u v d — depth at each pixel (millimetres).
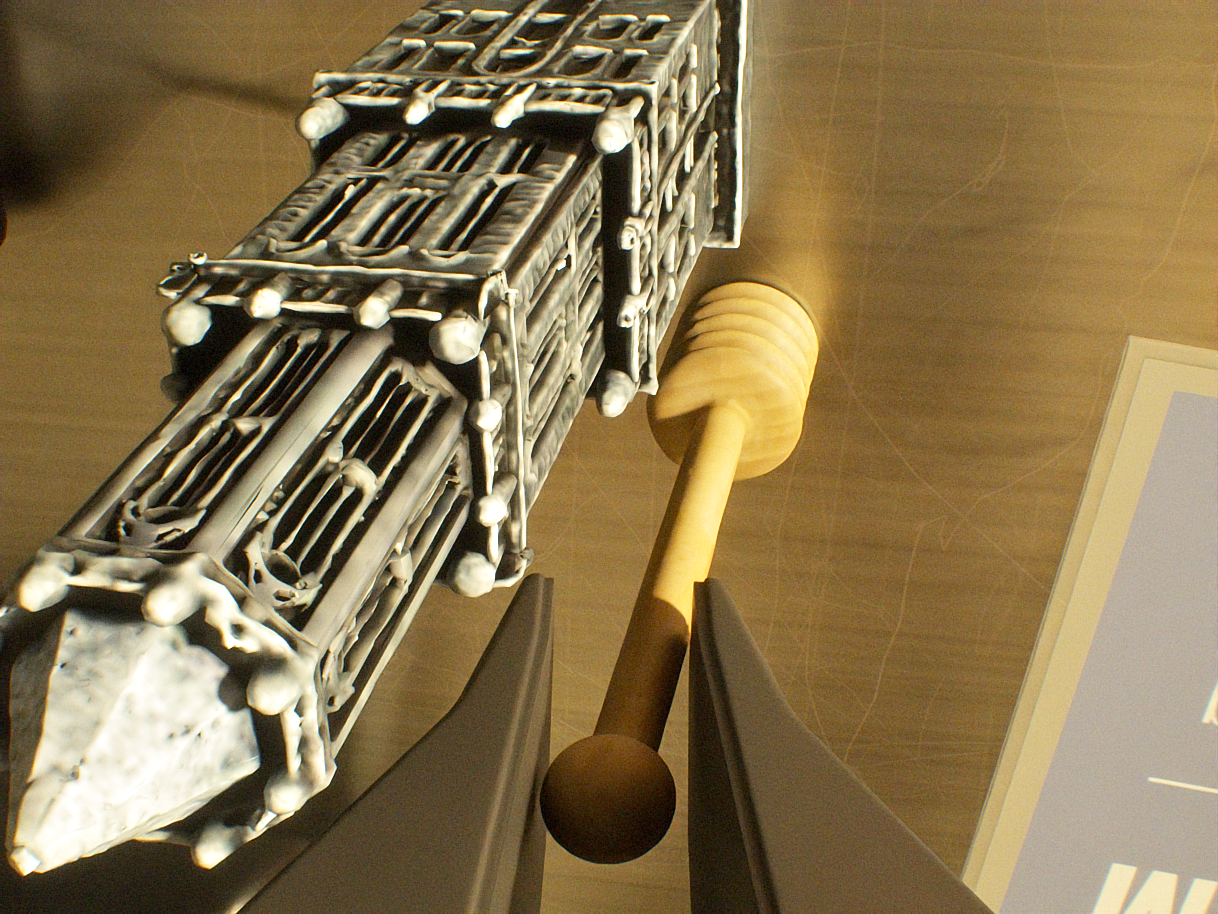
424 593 124
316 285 132
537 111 162
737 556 263
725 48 209
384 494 118
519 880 142
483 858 125
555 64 175
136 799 96
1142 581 249
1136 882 279
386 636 117
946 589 258
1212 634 251
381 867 124
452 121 169
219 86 239
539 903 164
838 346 241
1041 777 272
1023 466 245
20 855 91
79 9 237
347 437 123
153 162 247
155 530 103
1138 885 279
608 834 148
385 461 121
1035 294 231
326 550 110
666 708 165
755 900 122
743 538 261
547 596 167
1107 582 251
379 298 128
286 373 125
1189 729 261
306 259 137
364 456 121
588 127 167
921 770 277
